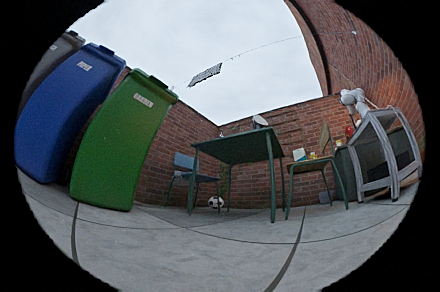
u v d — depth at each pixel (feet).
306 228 1.097
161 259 0.434
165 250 0.605
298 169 3.018
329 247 0.370
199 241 0.964
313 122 5.256
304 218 1.764
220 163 7.389
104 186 1.408
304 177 4.469
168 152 5.254
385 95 1.675
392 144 1.305
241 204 5.444
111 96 1.706
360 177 1.575
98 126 1.502
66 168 1.453
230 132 8.060
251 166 6.216
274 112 6.917
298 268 0.253
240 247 0.814
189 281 0.222
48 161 0.648
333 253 0.255
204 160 6.946
